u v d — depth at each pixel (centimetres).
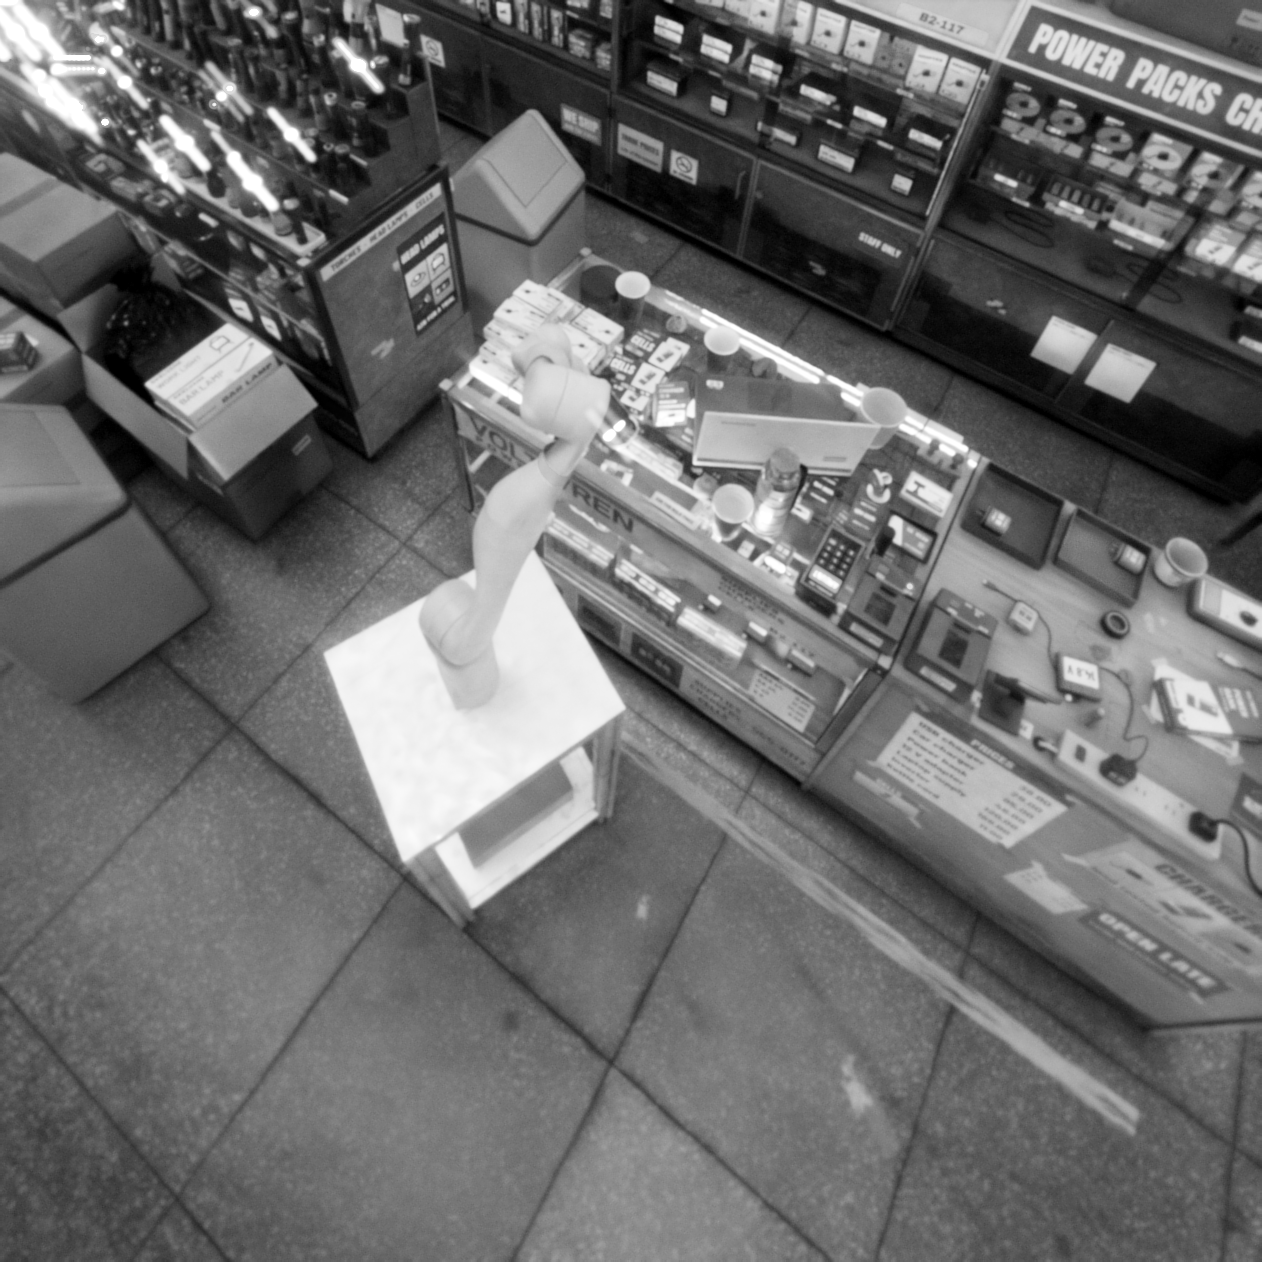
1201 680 156.7
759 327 326.4
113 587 204.9
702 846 208.3
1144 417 281.3
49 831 200.7
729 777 219.1
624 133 333.7
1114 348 271.5
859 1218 167.3
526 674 150.5
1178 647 160.7
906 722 164.5
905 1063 183.6
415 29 206.3
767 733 206.2
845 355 320.0
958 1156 174.3
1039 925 188.2
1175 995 171.4
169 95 235.2
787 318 330.7
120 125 221.5
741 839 209.8
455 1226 162.8
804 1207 167.8
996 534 173.8
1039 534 174.5
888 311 313.0
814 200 300.7
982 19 237.2
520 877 201.3
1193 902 145.5
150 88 236.7
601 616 221.5
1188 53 218.9
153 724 217.7
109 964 185.2
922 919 201.4
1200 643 161.5
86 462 193.3
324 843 203.0
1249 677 157.7
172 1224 160.4
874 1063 183.2
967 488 181.8
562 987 188.1
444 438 282.0
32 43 251.3
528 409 110.0
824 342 323.7
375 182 216.3
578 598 222.9
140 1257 157.4
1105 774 140.4
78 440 198.3
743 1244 163.8
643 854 206.2
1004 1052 186.0
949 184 268.1
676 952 193.8
